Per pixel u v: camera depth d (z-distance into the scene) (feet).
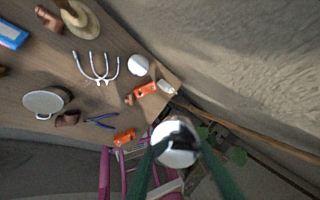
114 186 3.879
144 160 0.447
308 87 0.463
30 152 3.397
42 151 3.550
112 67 1.226
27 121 1.166
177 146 0.471
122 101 1.417
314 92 0.471
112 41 1.138
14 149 3.301
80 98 1.235
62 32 1.001
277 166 4.286
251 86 0.671
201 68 0.897
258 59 0.465
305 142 0.982
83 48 1.082
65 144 4.024
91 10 1.010
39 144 3.666
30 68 1.026
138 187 0.339
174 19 0.579
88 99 1.267
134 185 0.348
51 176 3.192
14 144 3.391
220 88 1.022
